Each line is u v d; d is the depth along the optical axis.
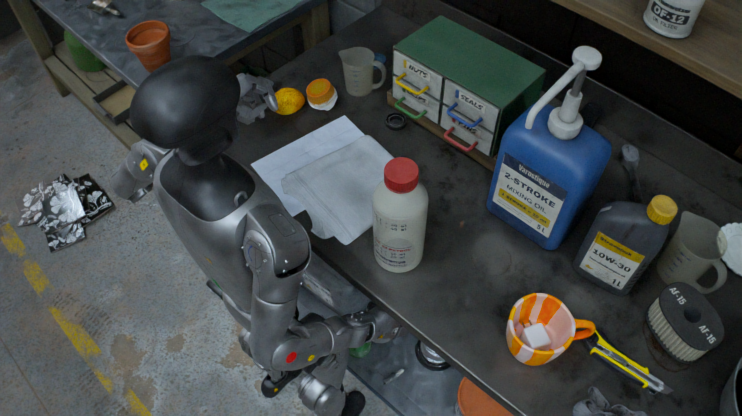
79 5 1.550
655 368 0.880
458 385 1.529
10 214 2.124
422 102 1.129
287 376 1.719
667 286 0.897
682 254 0.898
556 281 0.978
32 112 2.486
